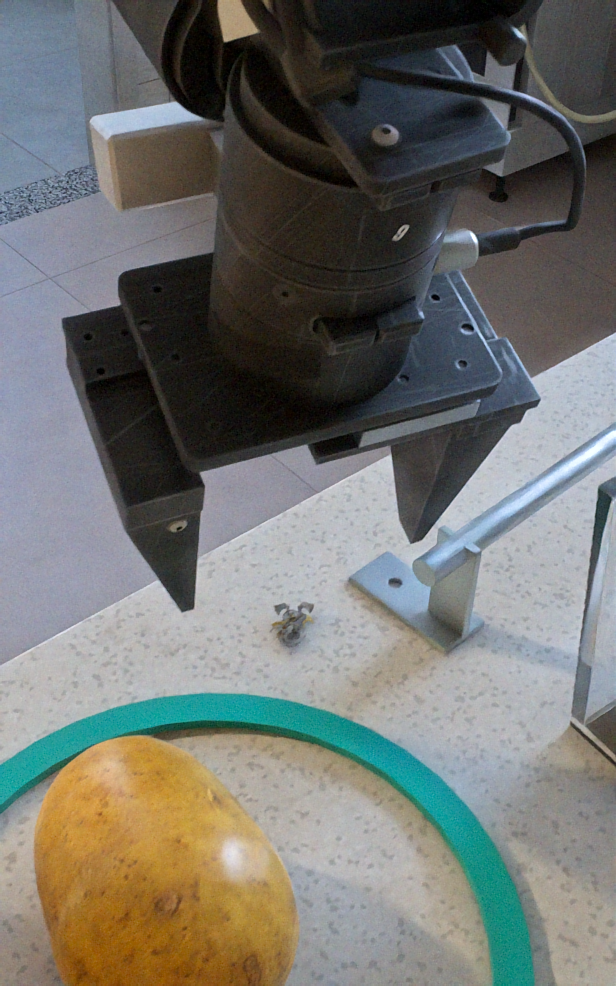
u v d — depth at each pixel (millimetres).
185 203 2330
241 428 338
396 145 259
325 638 478
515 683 464
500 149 264
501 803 422
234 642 474
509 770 432
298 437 340
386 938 381
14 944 374
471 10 264
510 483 554
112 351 365
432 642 476
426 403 352
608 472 563
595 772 433
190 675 461
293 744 438
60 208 2300
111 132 351
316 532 524
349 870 399
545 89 2103
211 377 345
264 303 311
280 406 344
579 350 1990
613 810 421
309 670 465
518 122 2258
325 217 277
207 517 1646
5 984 364
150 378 349
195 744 436
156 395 365
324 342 311
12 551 1581
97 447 367
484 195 2401
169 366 345
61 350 1936
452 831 407
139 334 350
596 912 390
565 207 2376
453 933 383
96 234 2227
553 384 615
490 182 2446
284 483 1706
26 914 382
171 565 391
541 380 617
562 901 393
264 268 300
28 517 1633
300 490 1695
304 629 481
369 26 254
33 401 1830
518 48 262
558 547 523
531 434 583
